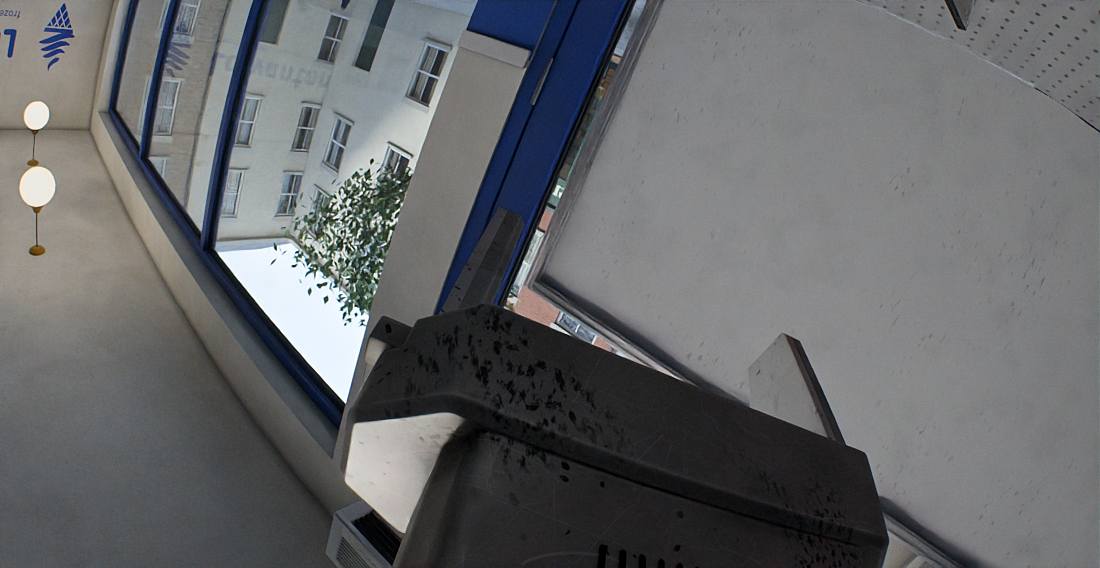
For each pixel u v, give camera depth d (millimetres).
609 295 844
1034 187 466
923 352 577
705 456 81
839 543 78
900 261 587
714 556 69
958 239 540
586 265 860
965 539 537
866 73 582
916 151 559
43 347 1490
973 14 407
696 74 722
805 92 633
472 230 1093
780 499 79
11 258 1750
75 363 1532
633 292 820
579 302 875
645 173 786
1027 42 372
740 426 89
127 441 1400
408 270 1206
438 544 59
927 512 573
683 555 68
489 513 63
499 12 989
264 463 1638
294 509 1529
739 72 685
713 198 730
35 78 2763
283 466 1668
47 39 2687
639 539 68
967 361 541
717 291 739
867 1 553
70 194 2478
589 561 63
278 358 1803
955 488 550
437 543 59
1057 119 432
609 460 75
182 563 1154
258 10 1748
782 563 72
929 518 571
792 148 654
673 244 774
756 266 702
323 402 1660
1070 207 440
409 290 1211
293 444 1636
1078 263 436
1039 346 477
